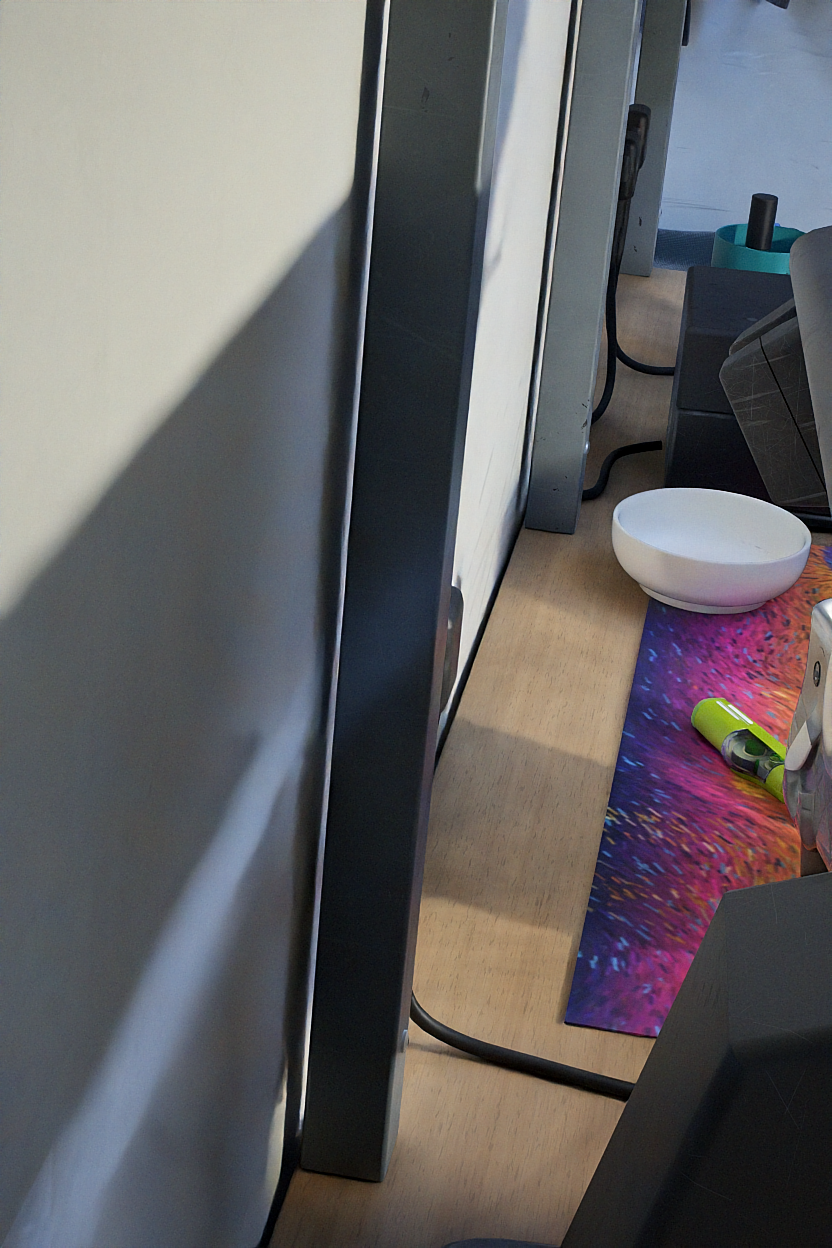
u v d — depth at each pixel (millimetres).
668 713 1162
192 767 567
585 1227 643
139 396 465
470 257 675
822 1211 565
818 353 583
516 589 1290
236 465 567
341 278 674
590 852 1033
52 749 439
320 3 586
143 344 462
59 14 378
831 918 592
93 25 398
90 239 415
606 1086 869
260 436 591
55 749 441
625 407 1585
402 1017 792
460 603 815
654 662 1215
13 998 437
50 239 391
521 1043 896
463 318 683
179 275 483
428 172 667
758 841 1052
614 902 994
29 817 430
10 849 421
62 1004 475
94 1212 532
